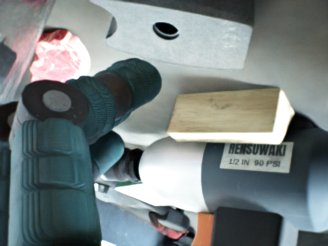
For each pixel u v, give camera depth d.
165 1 0.171
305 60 0.211
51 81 0.077
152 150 0.324
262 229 0.251
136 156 0.353
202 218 0.289
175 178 0.294
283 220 0.249
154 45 0.205
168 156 0.303
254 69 0.232
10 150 0.084
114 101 0.085
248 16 0.168
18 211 0.057
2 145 0.085
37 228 0.054
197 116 0.270
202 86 0.269
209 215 0.288
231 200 0.267
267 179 0.248
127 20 0.194
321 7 0.173
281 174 0.242
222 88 0.264
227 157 0.267
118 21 0.197
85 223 0.058
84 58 0.265
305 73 0.221
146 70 0.098
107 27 0.235
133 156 0.354
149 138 0.403
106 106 0.083
